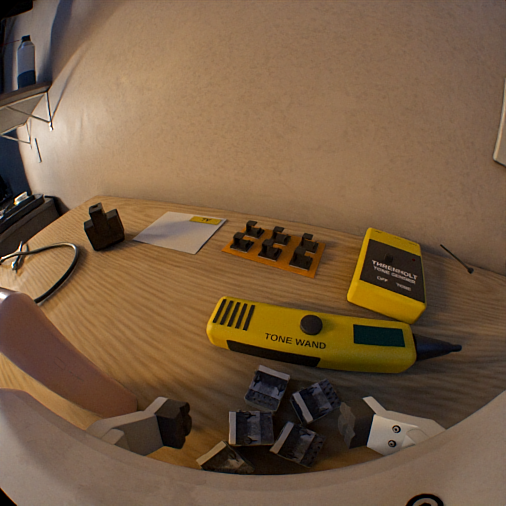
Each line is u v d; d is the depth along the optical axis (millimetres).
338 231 252
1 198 975
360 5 95
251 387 98
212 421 93
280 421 94
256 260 206
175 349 130
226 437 86
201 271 195
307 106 196
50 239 251
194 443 81
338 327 119
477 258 203
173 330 142
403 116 161
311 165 238
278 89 193
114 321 143
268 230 251
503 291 151
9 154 717
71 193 505
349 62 147
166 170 318
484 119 110
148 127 276
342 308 159
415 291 135
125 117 275
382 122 175
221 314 128
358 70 150
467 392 82
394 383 105
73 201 528
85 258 209
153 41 176
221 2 127
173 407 67
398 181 206
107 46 183
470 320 132
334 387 109
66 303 151
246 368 122
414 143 173
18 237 443
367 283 146
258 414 86
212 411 98
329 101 184
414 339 109
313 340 113
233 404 102
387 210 233
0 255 365
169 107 245
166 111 250
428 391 94
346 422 67
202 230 252
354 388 107
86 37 165
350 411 64
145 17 146
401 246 184
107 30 159
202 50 180
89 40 171
